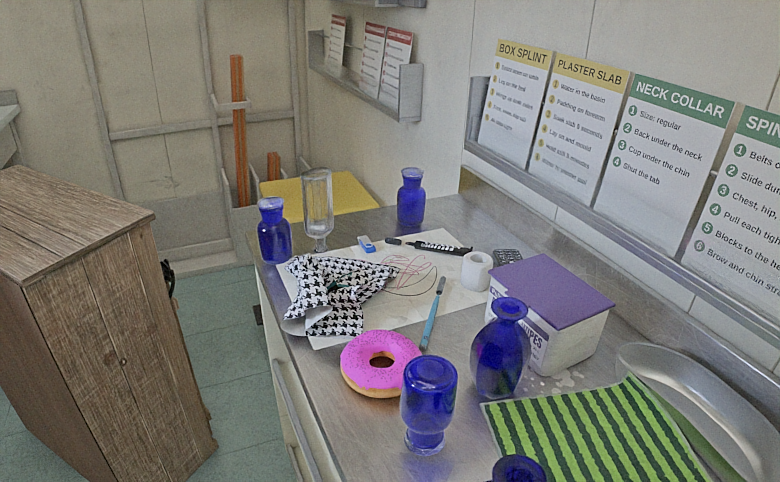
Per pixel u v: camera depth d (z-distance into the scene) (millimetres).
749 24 471
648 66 603
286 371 1074
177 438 1184
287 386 1035
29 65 1650
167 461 1166
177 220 2194
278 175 2154
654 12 575
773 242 464
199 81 1961
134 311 973
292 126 2237
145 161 2019
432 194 1256
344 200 1514
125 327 960
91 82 1752
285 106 2176
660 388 586
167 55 1856
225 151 2156
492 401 570
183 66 1904
